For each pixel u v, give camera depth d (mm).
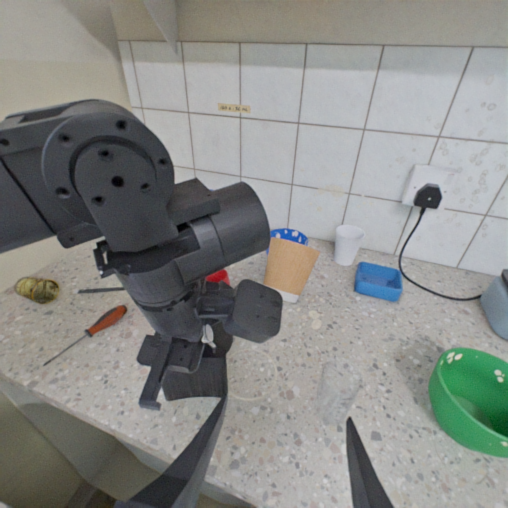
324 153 654
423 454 348
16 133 114
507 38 468
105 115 124
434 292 600
